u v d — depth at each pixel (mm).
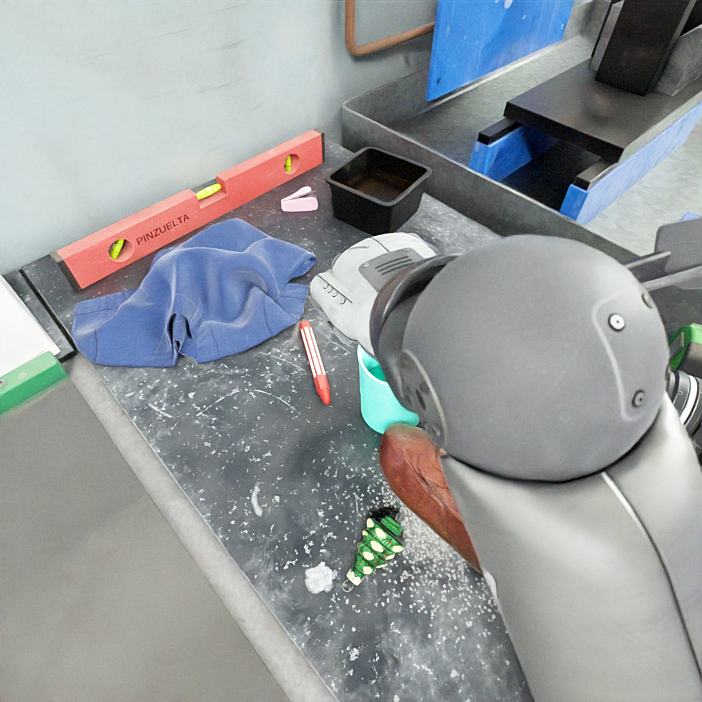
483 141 726
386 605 376
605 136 666
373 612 373
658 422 125
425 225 687
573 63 1154
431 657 354
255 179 709
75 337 543
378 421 455
